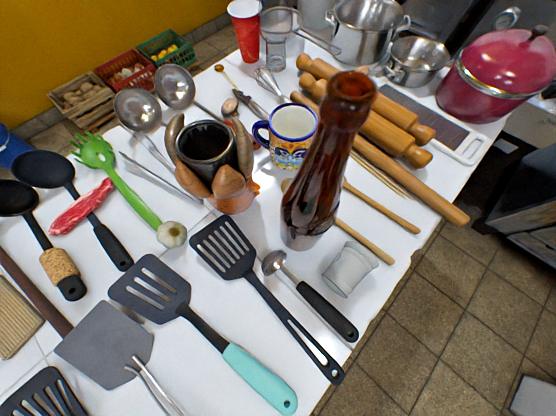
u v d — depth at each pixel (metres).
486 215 1.161
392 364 0.959
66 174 0.403
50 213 0.384
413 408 0.897
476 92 0.397
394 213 0.361
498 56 0.363
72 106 1.474
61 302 0.323
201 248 0.354
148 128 0.460
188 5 1.734
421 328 1.014
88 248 0.357
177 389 0.278
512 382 0.927
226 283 0.331
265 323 0.307
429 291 1.079
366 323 0.305
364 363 0.962
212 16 1.927
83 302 0.323
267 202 0.386
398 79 0.487
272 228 0.366
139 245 0.357
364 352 0.979
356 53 0.502
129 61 1.653
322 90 0.441
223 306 0.317
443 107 0.462
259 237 0.359
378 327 1.019
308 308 0.316
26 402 0.276
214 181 0.240
